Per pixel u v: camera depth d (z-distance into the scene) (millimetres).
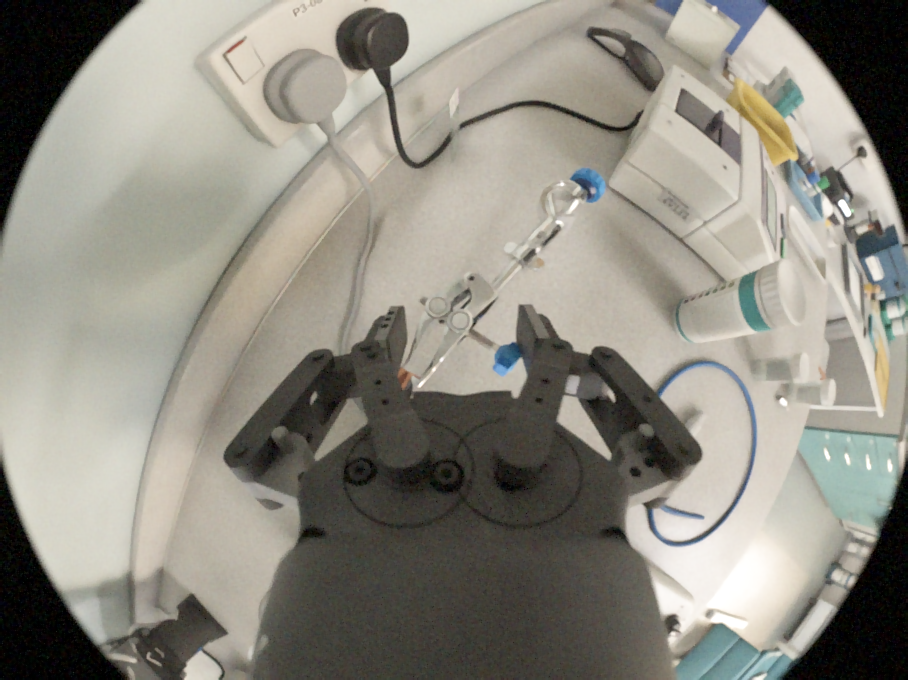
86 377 93
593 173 150
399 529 52
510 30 212
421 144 250
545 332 118
